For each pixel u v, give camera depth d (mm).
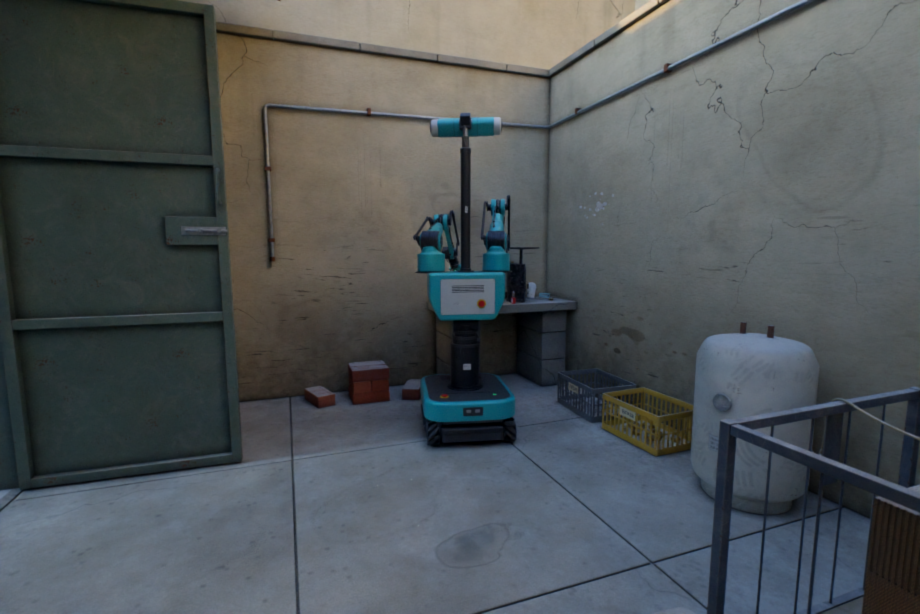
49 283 1882
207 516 1725
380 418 2727
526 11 3566
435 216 2745
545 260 3688
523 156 3525
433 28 3341
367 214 3178
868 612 786
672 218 2476
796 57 1852
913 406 1216
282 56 2897
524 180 3549
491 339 3602
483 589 1346
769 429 1635
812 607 1176
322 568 1439
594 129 3057
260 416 2770
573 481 1973
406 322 3355
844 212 1717
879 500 766
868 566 783
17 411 1869
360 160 3124
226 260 2040
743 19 2055
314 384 3182
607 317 3014
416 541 1570
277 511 1756
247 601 1304
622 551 1512
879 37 1595
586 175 3158
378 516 1720
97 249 1920
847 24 1683
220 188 2002
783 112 1909
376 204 3191
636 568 1442
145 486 1947
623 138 2803
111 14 1848
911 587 729
